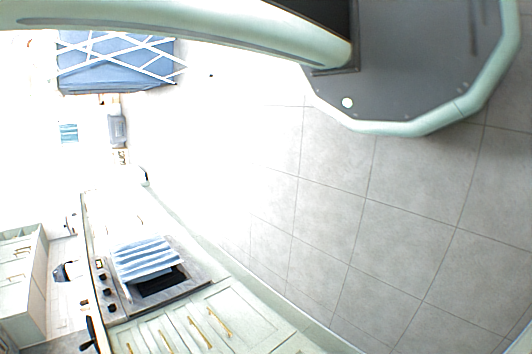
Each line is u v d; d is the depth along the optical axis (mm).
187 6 211
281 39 316
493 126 417
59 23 170
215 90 1303
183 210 2066
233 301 1084
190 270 1230
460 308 521
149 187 2793
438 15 296
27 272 1314
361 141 716
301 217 984
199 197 1736
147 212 2003
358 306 823
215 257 1522
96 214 1873
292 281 1105
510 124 384
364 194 742
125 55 1441
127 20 202
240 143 1214
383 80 410
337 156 796
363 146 714
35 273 1410
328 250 901
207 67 1325
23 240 1694
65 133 3162
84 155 3532
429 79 344
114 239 1539
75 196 2304
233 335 879
